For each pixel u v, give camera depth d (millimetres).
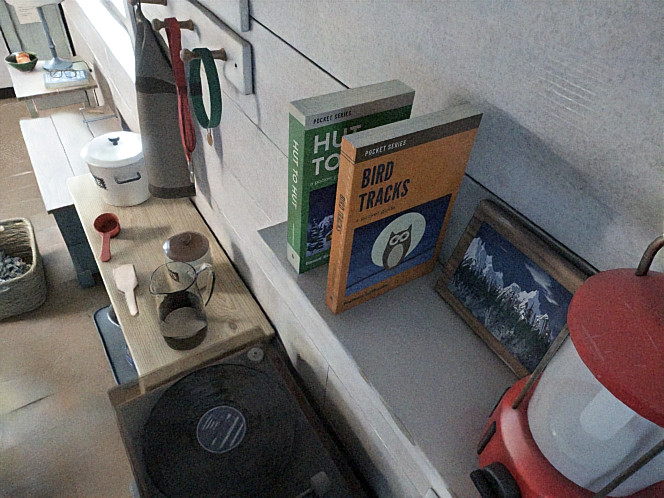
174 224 1516
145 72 1115
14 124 3078
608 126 345
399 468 857
